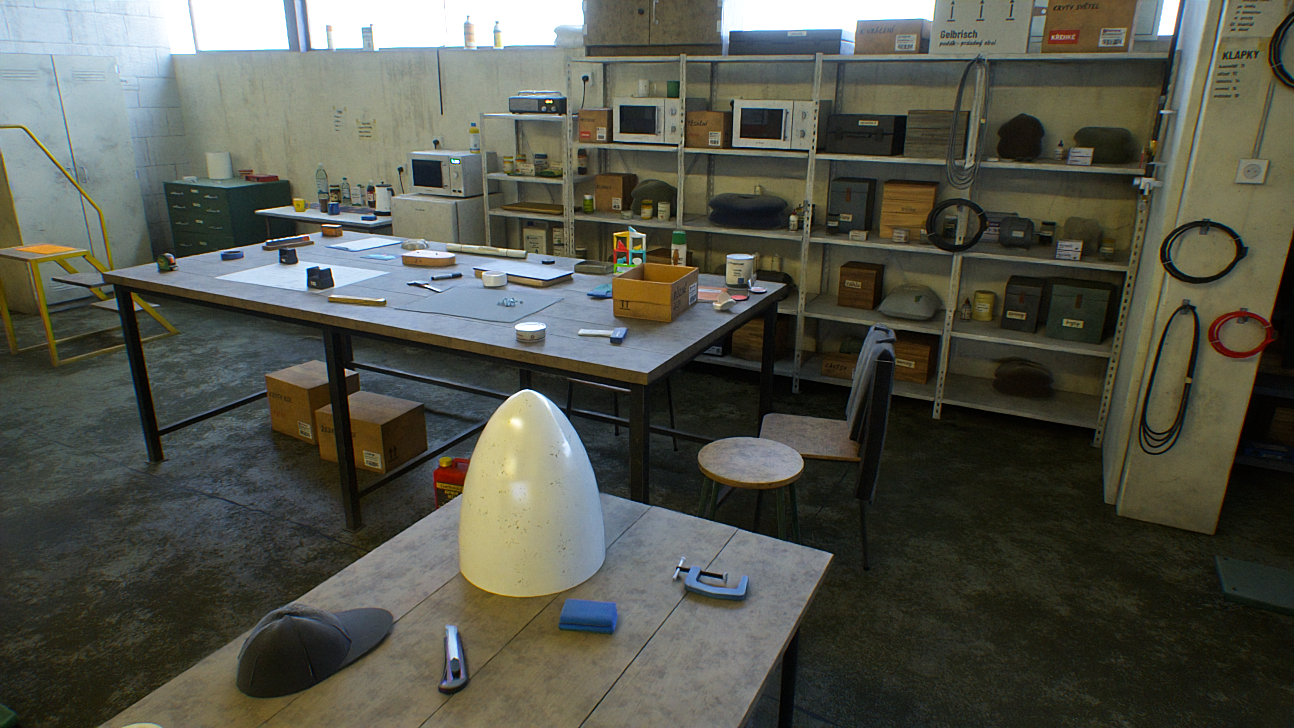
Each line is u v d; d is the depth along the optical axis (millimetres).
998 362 4699
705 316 2968
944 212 4609
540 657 1370
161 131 7258
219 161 6965
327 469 3795
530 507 1498
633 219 5036
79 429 4203
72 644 2601
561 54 5453
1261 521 3417
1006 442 4157
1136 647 2636
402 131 6268
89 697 2378
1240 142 2905
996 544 3225
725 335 3001
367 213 6139
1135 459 3353
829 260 4994
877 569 3049
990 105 4323
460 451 3994
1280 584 2912
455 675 1314
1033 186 4364
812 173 4394
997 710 2363
